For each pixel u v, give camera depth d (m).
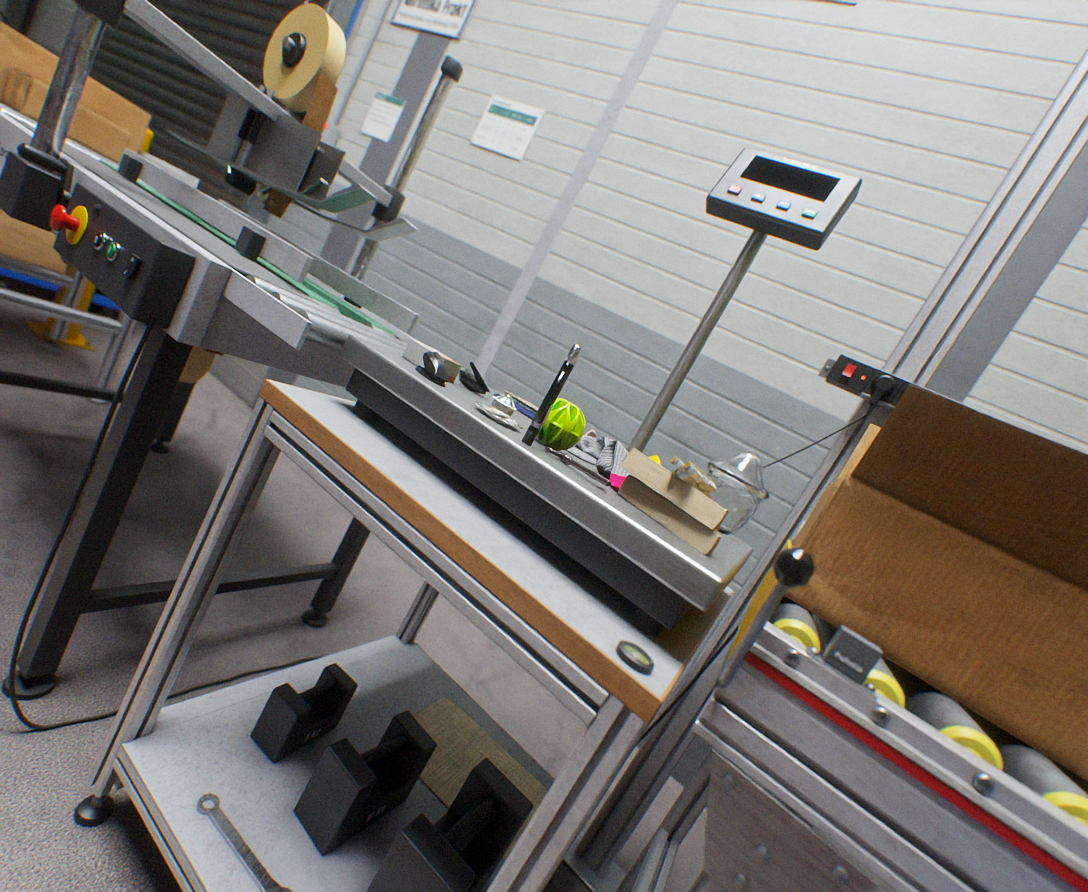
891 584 0.535
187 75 3.151
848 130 1.633
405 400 0.683
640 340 1.869
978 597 0.504
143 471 1.715
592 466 0.793
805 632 0.484
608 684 0.452
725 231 1.772
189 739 0.811
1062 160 0.935
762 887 0.442
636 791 1.151
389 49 2.555
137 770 0.733
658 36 1.938
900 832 0.414
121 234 0.772
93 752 0.880
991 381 1.424
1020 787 0.396
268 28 2.835
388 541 0.572
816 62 1.691
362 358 0.722
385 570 1.946
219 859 0.686
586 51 2.069
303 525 1.935
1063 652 0.474
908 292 1.526
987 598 0.501
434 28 2.422
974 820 0.391
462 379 0.870
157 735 0.791
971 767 0.396
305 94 1.200
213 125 2.987
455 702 1.213
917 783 0.408
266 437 0.677
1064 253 1.380
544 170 2.106
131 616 1.170
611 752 0.446
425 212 2.363
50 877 0.712
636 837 1.359
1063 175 0.924
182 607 0.721
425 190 2.374
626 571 0.555
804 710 0.445
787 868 0.435
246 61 2.912
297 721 0.836
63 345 2.277
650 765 1.143
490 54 2.278
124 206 0.874
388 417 0.719
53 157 0.911
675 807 0.941
